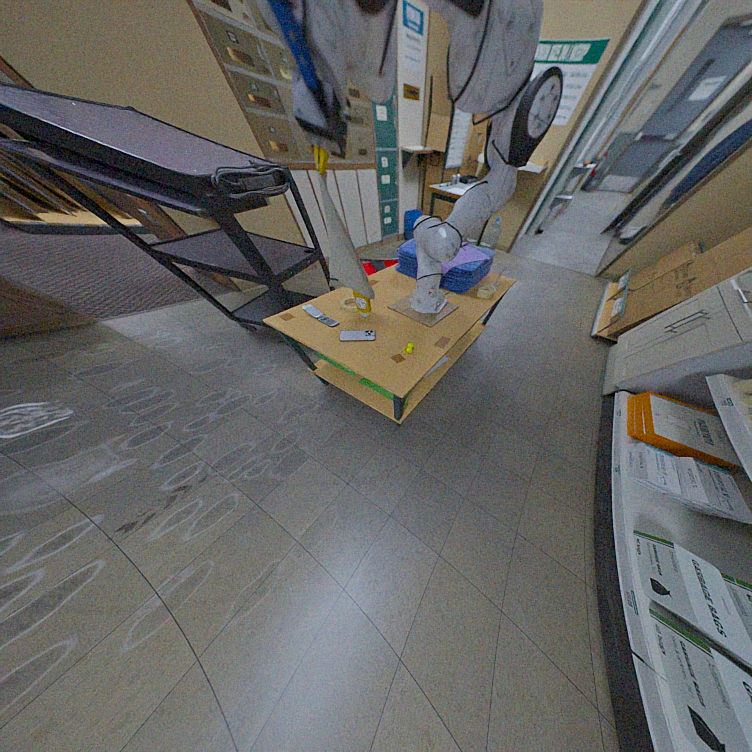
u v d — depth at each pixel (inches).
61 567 34.22
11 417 45.63
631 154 277.44
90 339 58.28
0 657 30.86
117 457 42.00
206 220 63.83
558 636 33.71
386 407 43.37
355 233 103.13
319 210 84.52
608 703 31.85
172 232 60.78
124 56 50.13
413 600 33.45
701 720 26.58
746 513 35.84
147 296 71.16
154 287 74.41
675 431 44.22
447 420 53.34
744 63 236.34
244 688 29.31
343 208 91.62
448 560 36.37
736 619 29.02
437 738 28.89
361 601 32.91
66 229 85.31
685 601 29.32
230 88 58.87
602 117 122.13
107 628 31.42
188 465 41.64
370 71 18.83
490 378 64.45
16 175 80.51
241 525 36.76
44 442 43.19
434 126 102.61
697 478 38.46
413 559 35.95
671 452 45.84
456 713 29.66
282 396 52.83
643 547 34.29
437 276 31.71
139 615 31.82
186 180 30.36
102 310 65.06
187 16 53.36
